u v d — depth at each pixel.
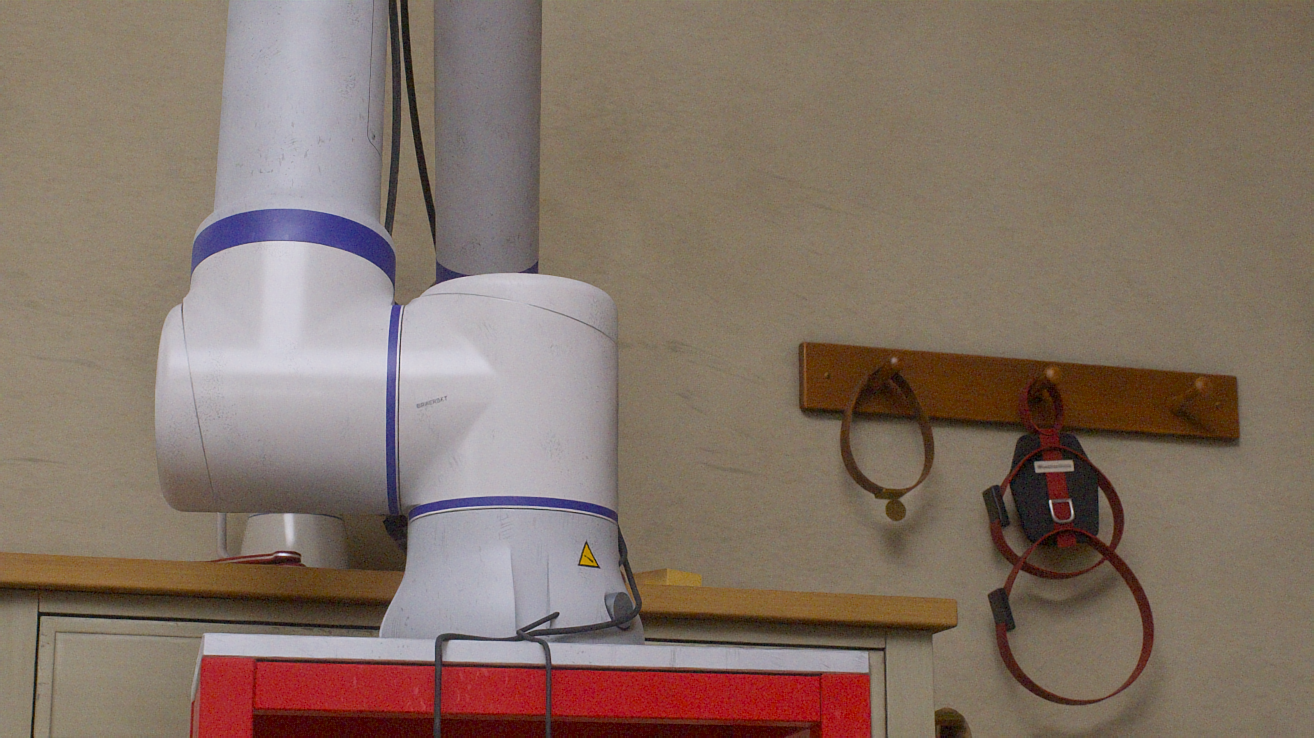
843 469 2.858
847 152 2.953
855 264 2.922
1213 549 2.978
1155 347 3.017
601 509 1.784
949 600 2.344
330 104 1.880
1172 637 2.935
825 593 2.309
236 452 1.764
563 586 1.731
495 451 1.757
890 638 2.341
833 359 2.866
